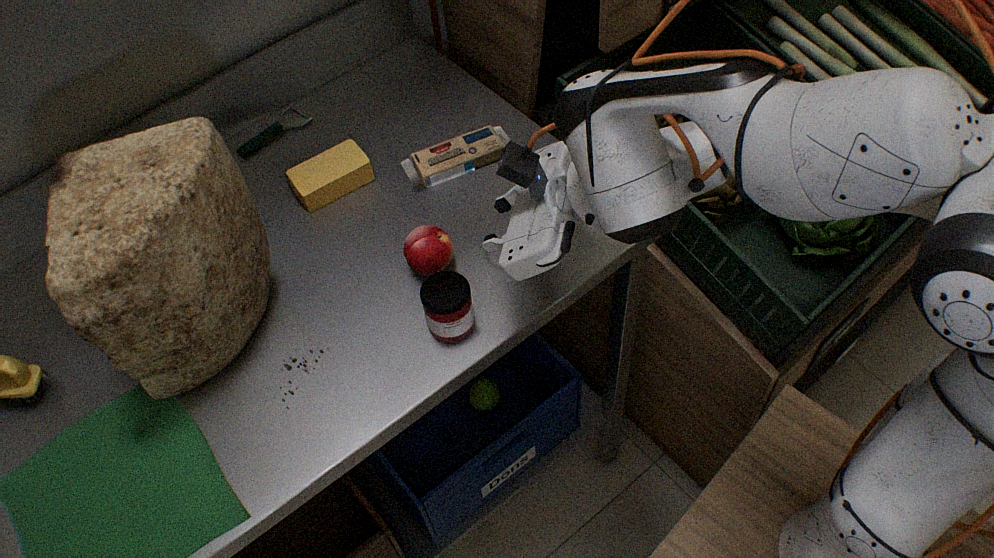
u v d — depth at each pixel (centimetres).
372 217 118.0
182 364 94.9
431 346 103.6
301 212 119.6
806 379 180.9
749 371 134.1
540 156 101.8
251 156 128.0
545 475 183.7
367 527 154.4
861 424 185.6
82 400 101.5
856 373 194.1
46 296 112.9
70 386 103.0
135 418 99.4
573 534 174.6
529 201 96.9
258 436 97.0
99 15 105.0
